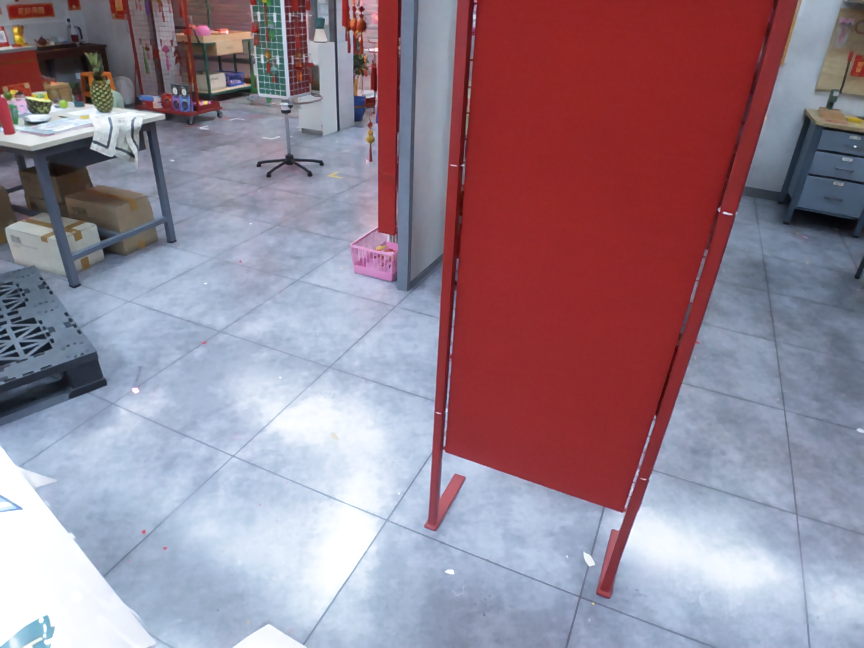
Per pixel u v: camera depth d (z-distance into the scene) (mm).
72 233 2991
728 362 2579
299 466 1922
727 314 2976
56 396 2137
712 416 2239
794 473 1976
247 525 1701
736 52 892
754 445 2098
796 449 2085
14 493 499
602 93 1007
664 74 952
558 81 1029
